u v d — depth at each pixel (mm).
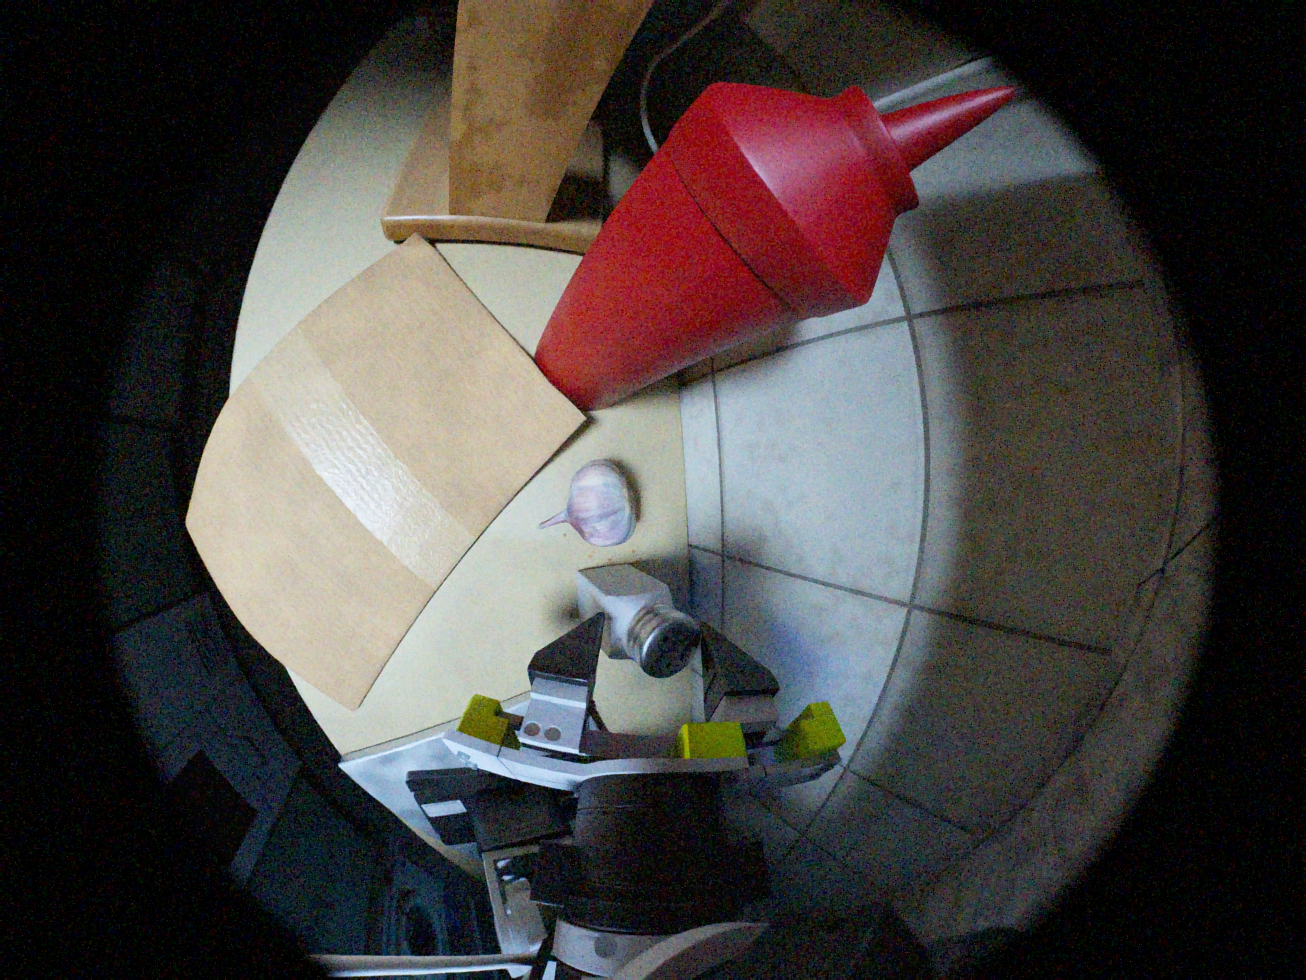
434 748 135
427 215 89
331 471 105
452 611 161
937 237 57
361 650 118
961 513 86
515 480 175
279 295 58
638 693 253
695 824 52
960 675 81
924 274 71
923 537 104
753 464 196
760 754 211
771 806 195
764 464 188
